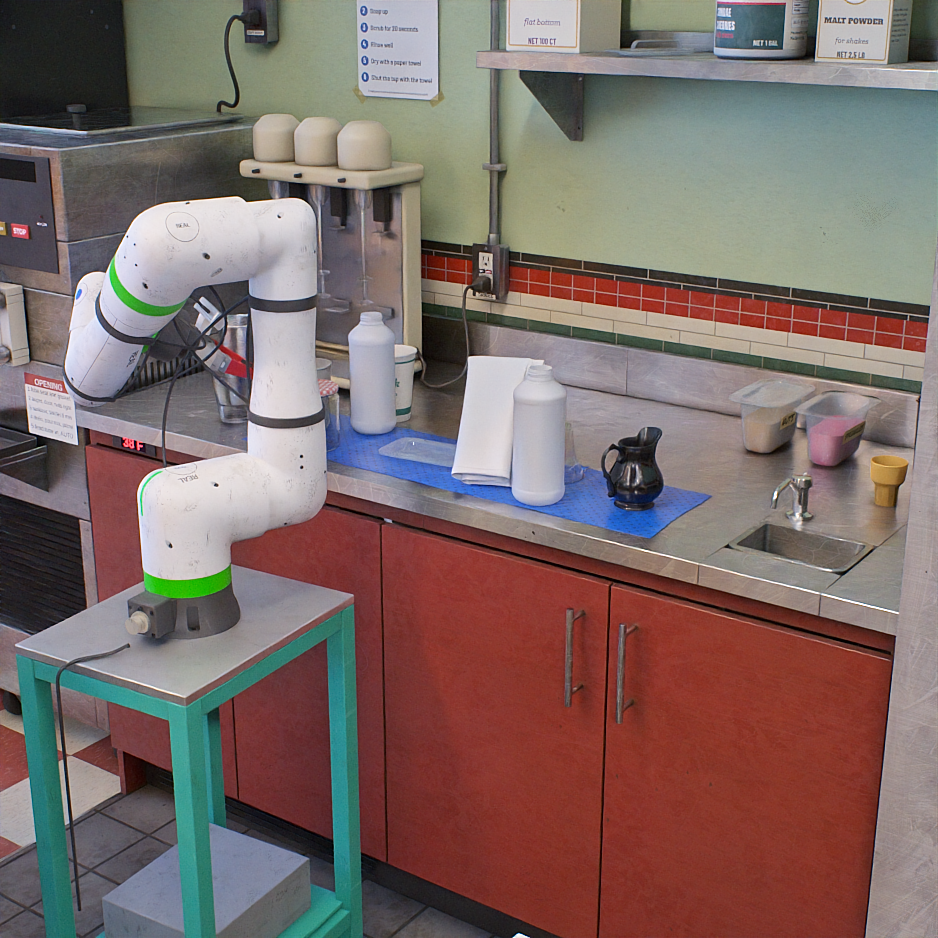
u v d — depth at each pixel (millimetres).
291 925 2551
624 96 2882
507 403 2523
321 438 2345
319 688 2751
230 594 2330
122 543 2975
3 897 2876
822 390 2775
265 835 3082
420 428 2813
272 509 2318
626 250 2970
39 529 3177
